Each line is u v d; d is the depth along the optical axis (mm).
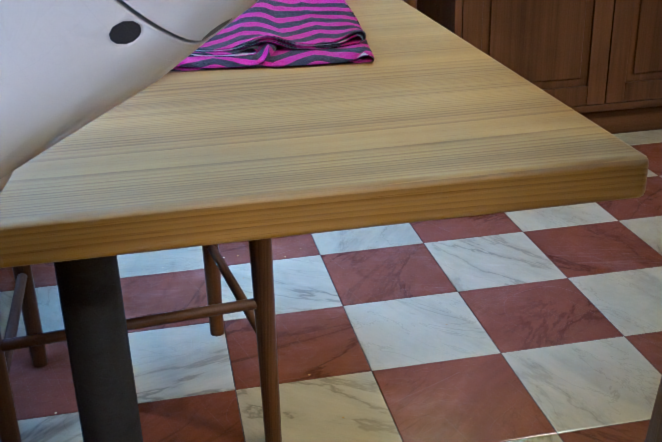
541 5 2606
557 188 537
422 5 2858
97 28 162
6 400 1288
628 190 548
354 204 515
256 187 514
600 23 2662
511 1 2584
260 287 1334
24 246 485
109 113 656
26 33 159
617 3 2648
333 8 932
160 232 498
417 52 800
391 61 773
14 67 162
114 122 635
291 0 980
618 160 540
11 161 185
